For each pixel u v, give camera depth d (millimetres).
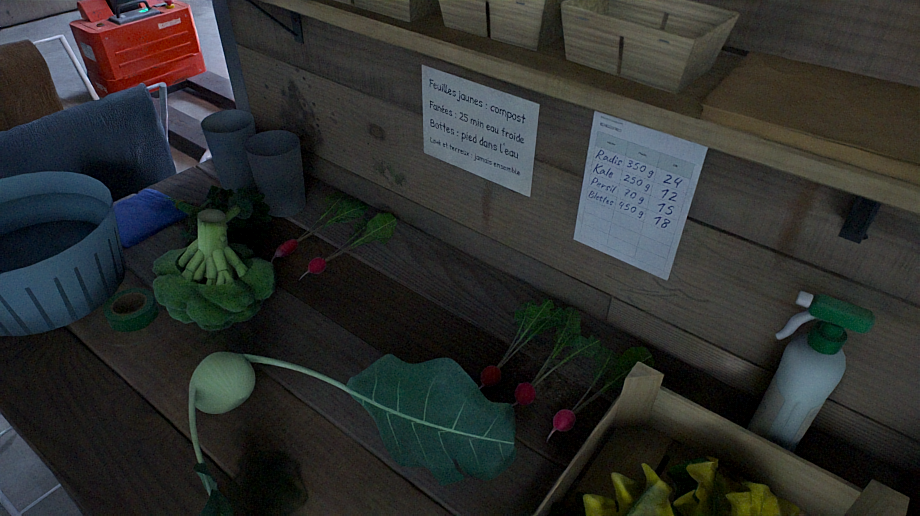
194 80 3481
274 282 955
